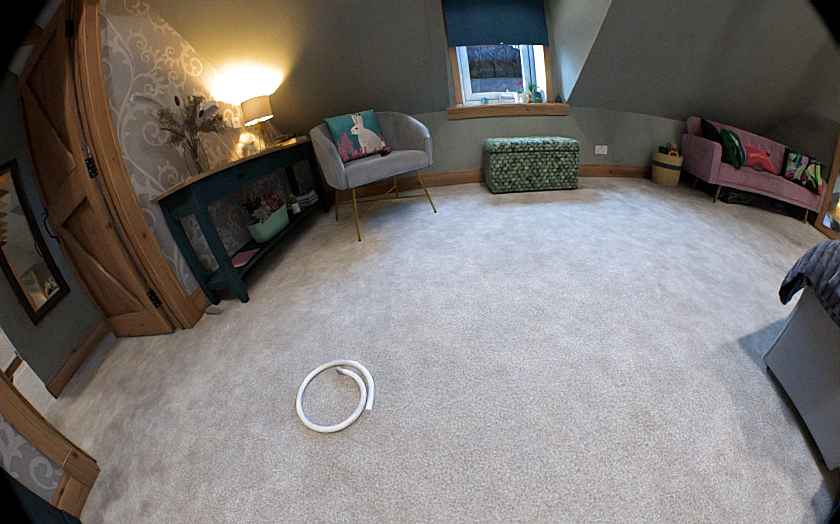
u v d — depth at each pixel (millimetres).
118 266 786
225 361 843
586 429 503
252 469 492
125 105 558
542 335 783
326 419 632
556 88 1926
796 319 274
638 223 1328
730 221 1208
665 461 364
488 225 1526
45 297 560
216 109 899
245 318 1074
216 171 952
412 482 476
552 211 1600
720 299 693
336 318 1000
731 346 519
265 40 1035
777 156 1122
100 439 428
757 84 816
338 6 948
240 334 978
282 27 986
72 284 815
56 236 562
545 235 1334
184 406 649
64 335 695
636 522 283
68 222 578
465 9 1543
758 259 804
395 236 1572
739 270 787
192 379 761
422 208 1937
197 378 767
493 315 898
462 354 776
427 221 1702
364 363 794
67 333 725
